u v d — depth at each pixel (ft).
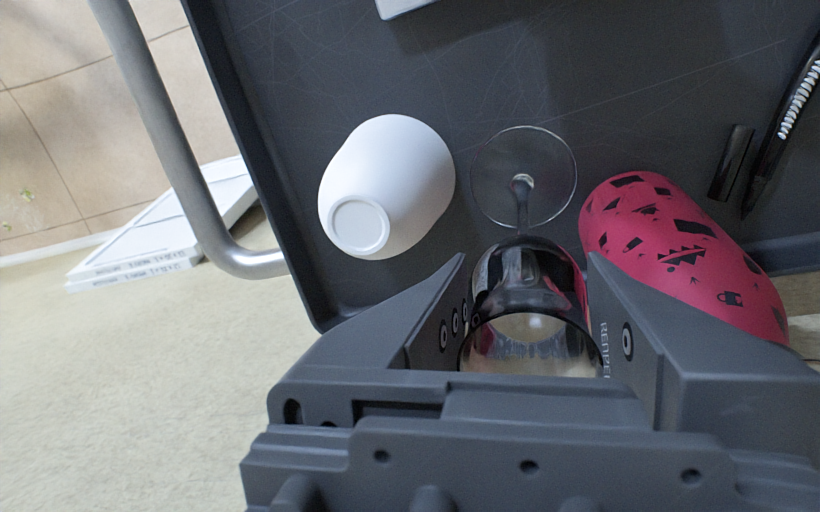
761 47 0.859
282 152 1.104
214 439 1.202
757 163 0.911
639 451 0.200
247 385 1.398
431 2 0.908
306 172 1.112
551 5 0.894
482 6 0.915
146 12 3.835
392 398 0.261
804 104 0.852
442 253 1.132
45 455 1.349
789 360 0.254
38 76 4.228
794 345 0.949
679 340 0.286
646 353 0.298
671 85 0.910
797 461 0.218
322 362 0.290
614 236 0.762
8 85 4.315
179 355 1.716
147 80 1.026
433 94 0.994
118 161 4.424
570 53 0.920
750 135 0.886
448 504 0.218
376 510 0.235
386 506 0.233
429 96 0.997
